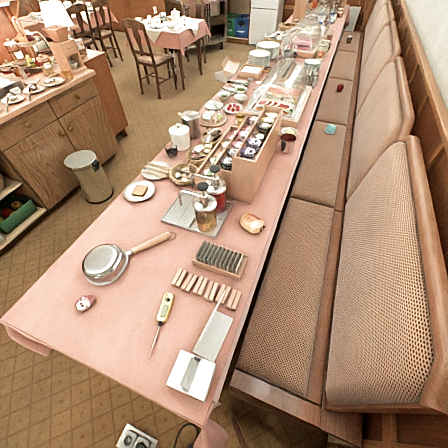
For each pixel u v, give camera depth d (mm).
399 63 1650
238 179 1131
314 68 2300
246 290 934
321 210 1586
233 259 993
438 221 880
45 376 1396
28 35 1941
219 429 832
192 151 1436
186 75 4242
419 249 746
